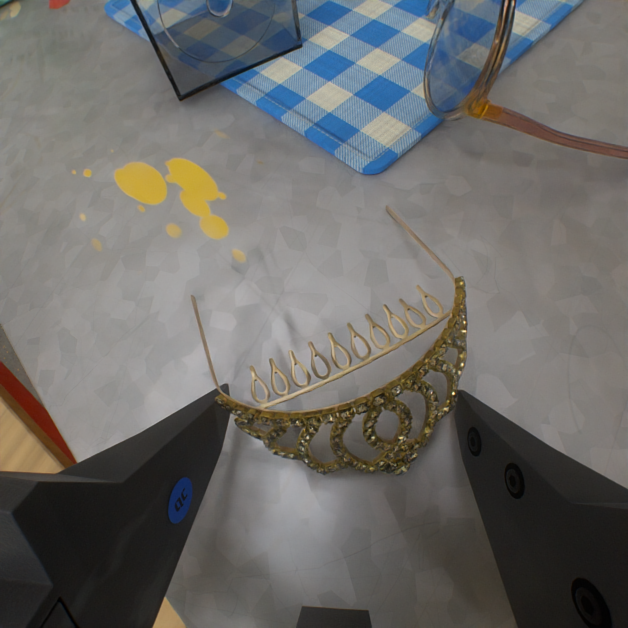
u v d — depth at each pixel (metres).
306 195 0.167
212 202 0.173
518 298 0.139
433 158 0.165
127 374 0.150
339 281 0.151
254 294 0.154
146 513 0.081
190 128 0.192
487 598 0.109
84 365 0.154
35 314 0.167
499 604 0.107
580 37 0.180
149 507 0.082
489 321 0.137
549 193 0.151
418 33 0.190
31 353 0.160
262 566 0.121
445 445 0.126
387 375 0.136
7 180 0.203
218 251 0.163
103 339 0.157
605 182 0.150
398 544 0.118
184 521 0.098
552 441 0.121
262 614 0.116
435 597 0.111
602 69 0.171
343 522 0.122
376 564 0.117
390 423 0.131
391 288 0.147
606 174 0.151
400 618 0.110
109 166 0.192
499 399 0.128
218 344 0.149
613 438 0.118
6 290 0.175
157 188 0.180
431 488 0.122
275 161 0.176
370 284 0.149
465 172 0.160
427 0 0.199
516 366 0.131
